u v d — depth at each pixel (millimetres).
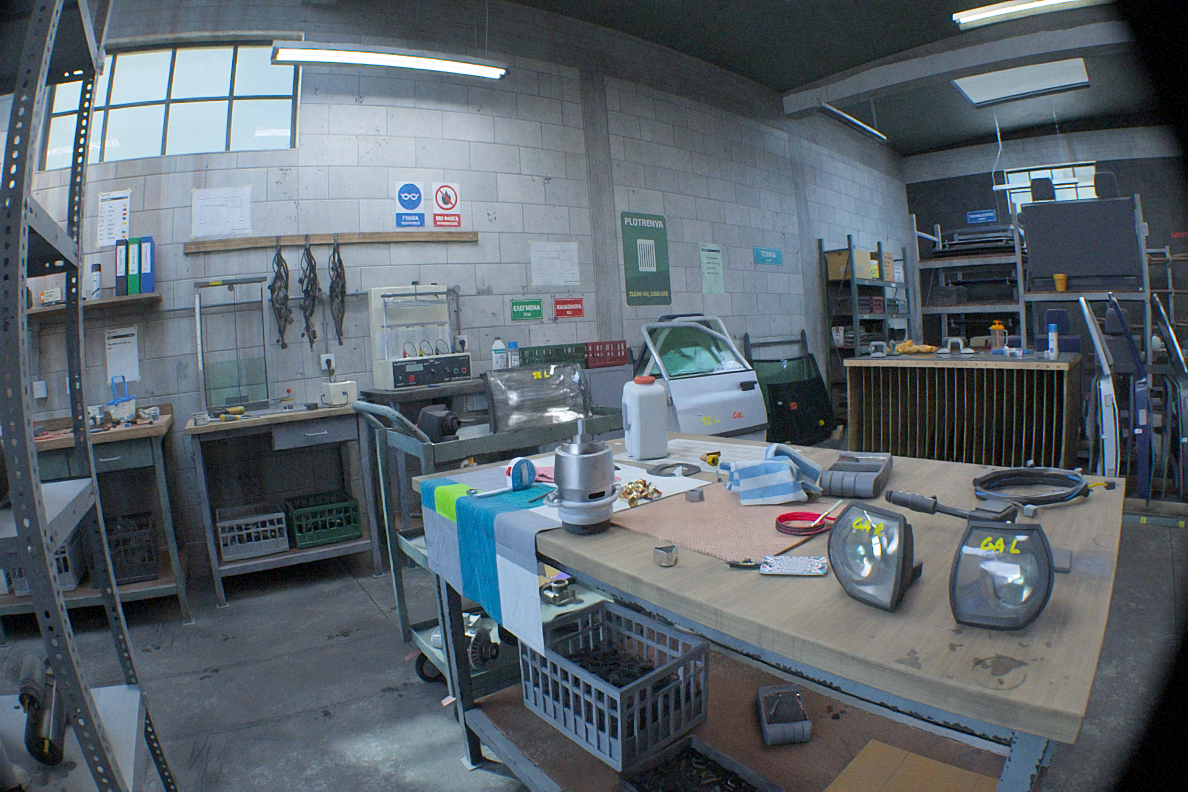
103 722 755
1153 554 1721
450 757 1563
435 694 1923
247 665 2043
